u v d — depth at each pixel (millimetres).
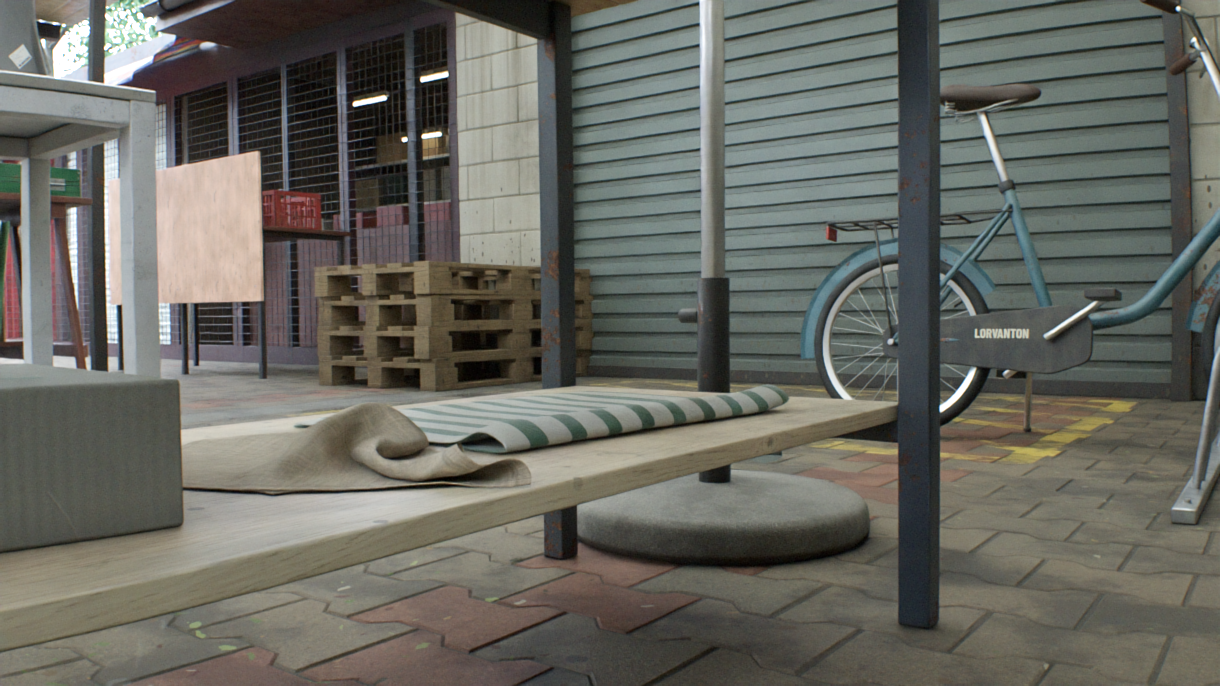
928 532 1042
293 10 6047
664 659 971
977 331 2477
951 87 2534
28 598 357
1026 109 3830
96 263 4312
